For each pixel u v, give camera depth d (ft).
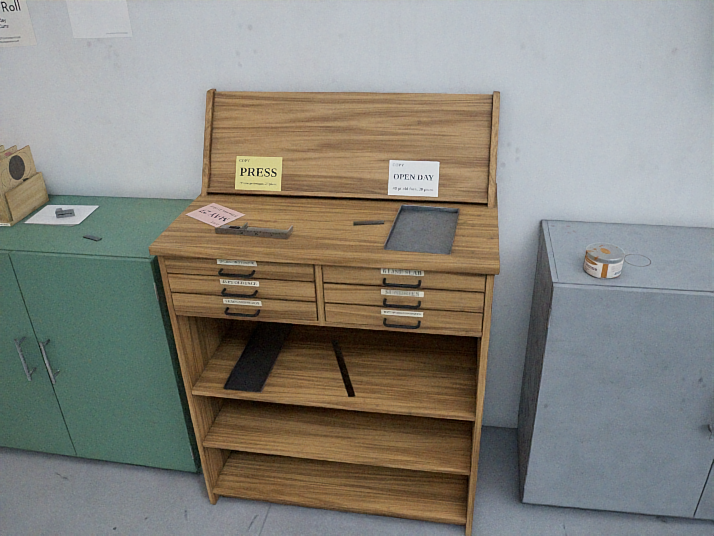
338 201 6.361
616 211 6.607
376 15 6.077
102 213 7.130
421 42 6.128
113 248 6.358
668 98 5.976
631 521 6.895
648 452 6.320
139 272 6.189
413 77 6.305
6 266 6.452
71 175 7.534
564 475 6.654
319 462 7.506
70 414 7.379
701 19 5.595
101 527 7.052
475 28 5.981
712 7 5.531
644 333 5.675
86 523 7.103
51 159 7.474
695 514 6.621
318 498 7.038
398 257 5.307
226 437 6.892
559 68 6.023
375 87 6.418
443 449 6.641
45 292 6.528
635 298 5.523
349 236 5.675
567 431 6.362
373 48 6.234
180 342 6.185
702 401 5.918
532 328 7.046
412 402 6.217
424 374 6.585
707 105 5.941
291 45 6.354
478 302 5.382
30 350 6.982
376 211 6.123
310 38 6.289
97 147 7.291
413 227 5.781
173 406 7.006
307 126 6.452
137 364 6.792
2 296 6.664
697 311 5.480
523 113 6.289
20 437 7.761
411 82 6.332
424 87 6.334
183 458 7.399
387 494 7.057
